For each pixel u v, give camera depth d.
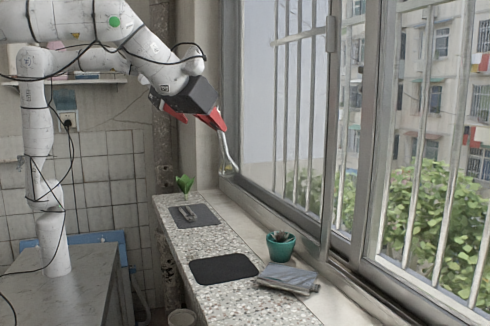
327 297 0.744
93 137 1.836
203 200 1.460
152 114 1.843
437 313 0.552
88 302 0.938
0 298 0.927
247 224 1.191
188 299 2.128
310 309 0.701
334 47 0.716
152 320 2.062
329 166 0.777
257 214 1.216
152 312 2.144
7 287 0.987
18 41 0.489
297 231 0.941
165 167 1.865
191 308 2.057
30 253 1.224
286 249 0.888
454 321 0.520
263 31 1.054
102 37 0.519
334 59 0.722
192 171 1.672
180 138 1.907
